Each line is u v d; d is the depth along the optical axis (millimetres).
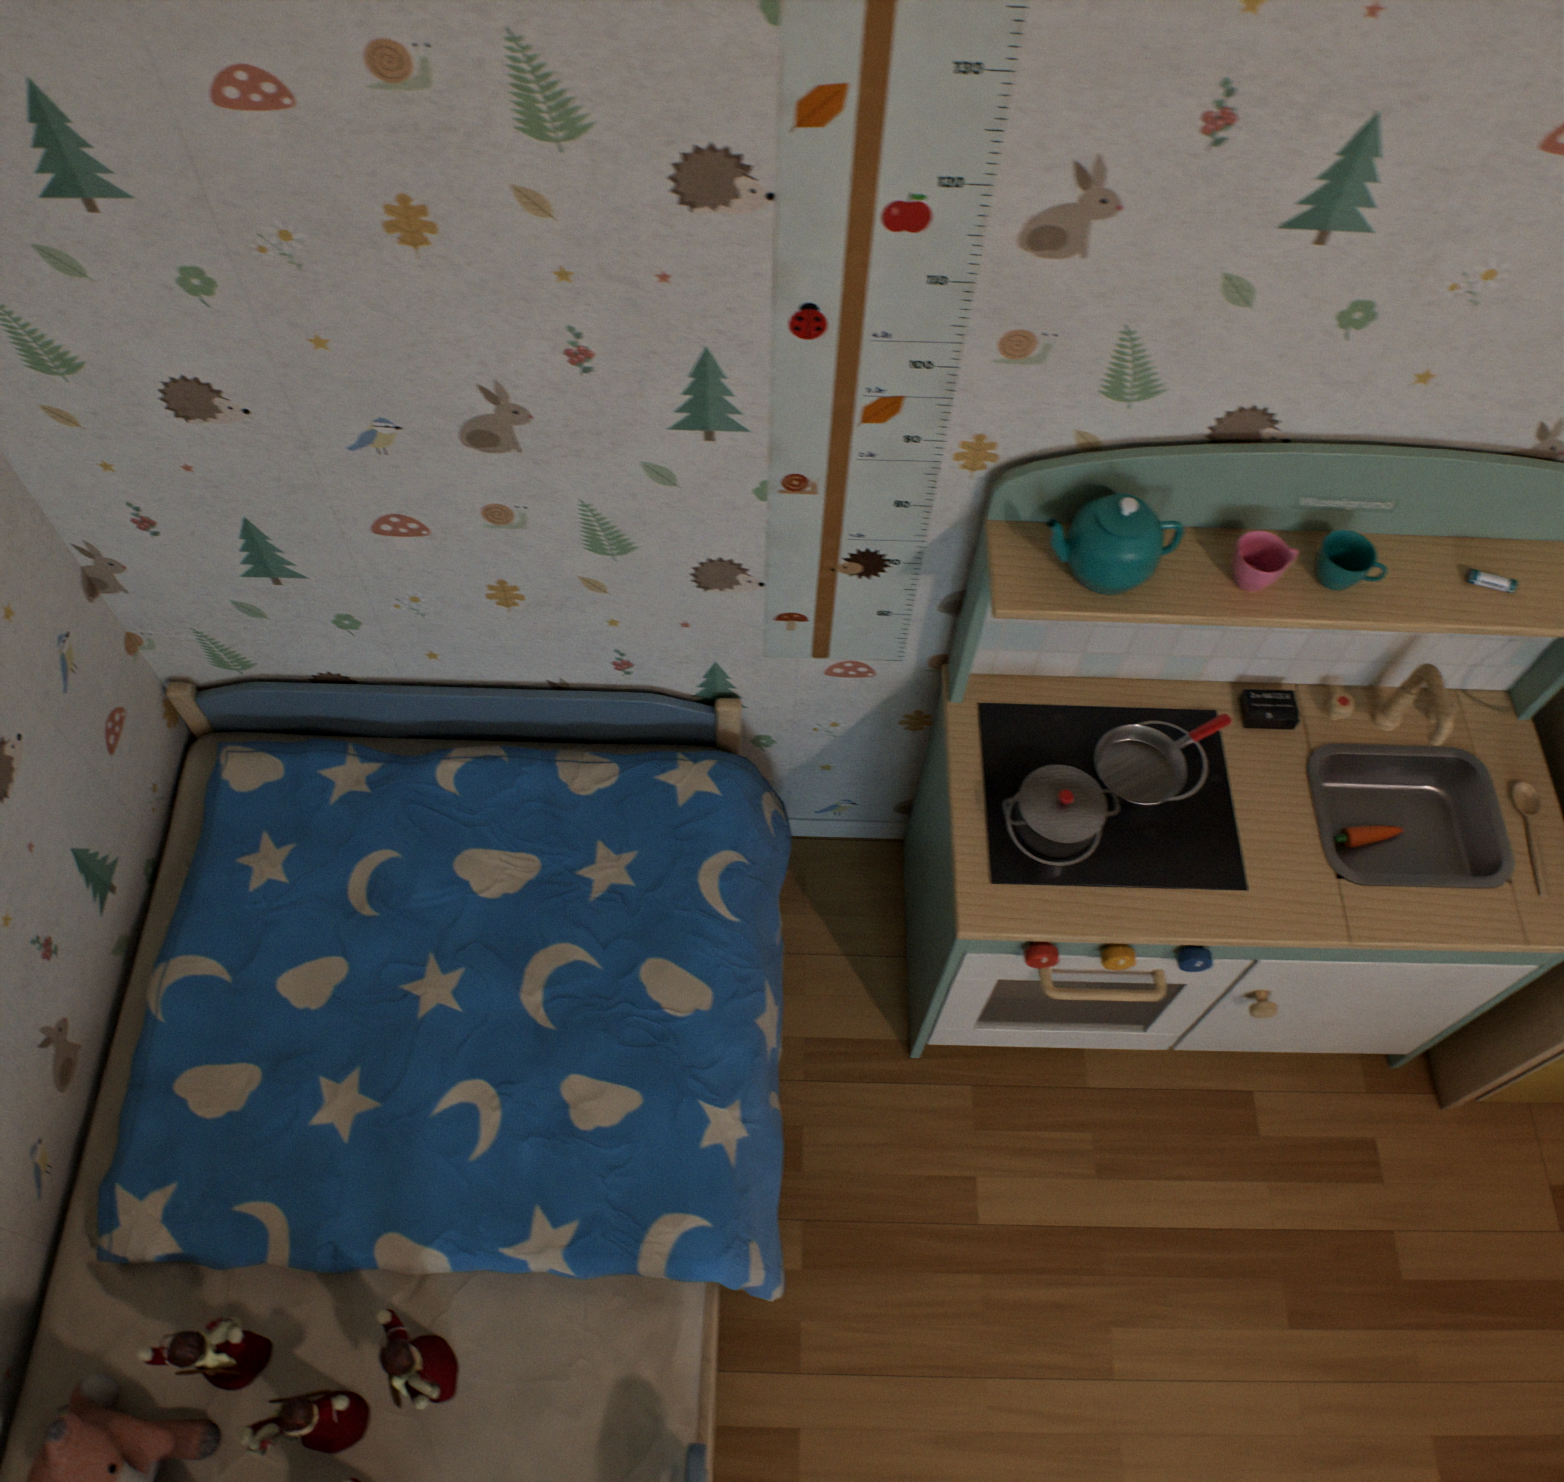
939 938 1627
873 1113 1857
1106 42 937
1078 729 1578
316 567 1511
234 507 1420
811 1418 1654
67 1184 1516
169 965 1554
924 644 1618
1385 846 1572
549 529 1441
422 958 1566
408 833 1650
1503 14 904
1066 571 1332
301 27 940
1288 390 1231
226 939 1575
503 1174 1446
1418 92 960
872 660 1650
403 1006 1532
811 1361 1689
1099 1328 1714
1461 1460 1633
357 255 1121
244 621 1610
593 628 1606
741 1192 1462
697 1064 1492
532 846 1652
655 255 1115
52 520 1445
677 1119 1461
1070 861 1487
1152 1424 1654
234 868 1617
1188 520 1355
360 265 1130
